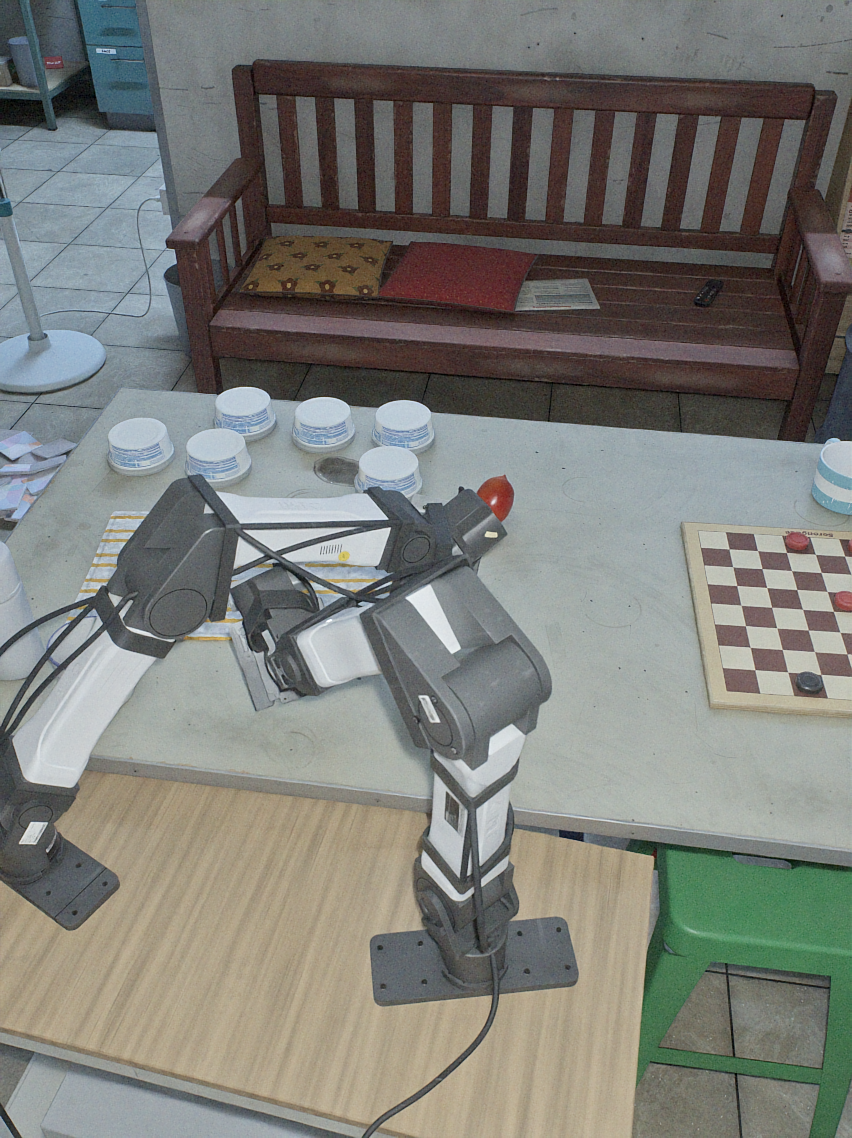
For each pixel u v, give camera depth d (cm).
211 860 108.6
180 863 108.3
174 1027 94.8
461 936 93.5
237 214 329.7
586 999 97.1
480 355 271.6
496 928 94.1
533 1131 88.0
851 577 137.9
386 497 104.2
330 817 112.9
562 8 278.2
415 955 99.3
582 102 285.2
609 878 107.2
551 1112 89.2
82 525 147.7
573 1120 88.7
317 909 104.2
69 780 99.6
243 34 294.5
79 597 135.0
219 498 92.4
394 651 74.2
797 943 129.3
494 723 73.2
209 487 93.9
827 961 129.6
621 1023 95.3
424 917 93.1
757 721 119.4
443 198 309.8
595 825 109.3
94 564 140.2
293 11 288.6
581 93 283.8
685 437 166.4
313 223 320.1
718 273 303.9
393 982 97.2
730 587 136.2
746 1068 145.3
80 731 97.8
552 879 107.0
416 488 152.4
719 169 292.6
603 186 300.5
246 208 308.5
